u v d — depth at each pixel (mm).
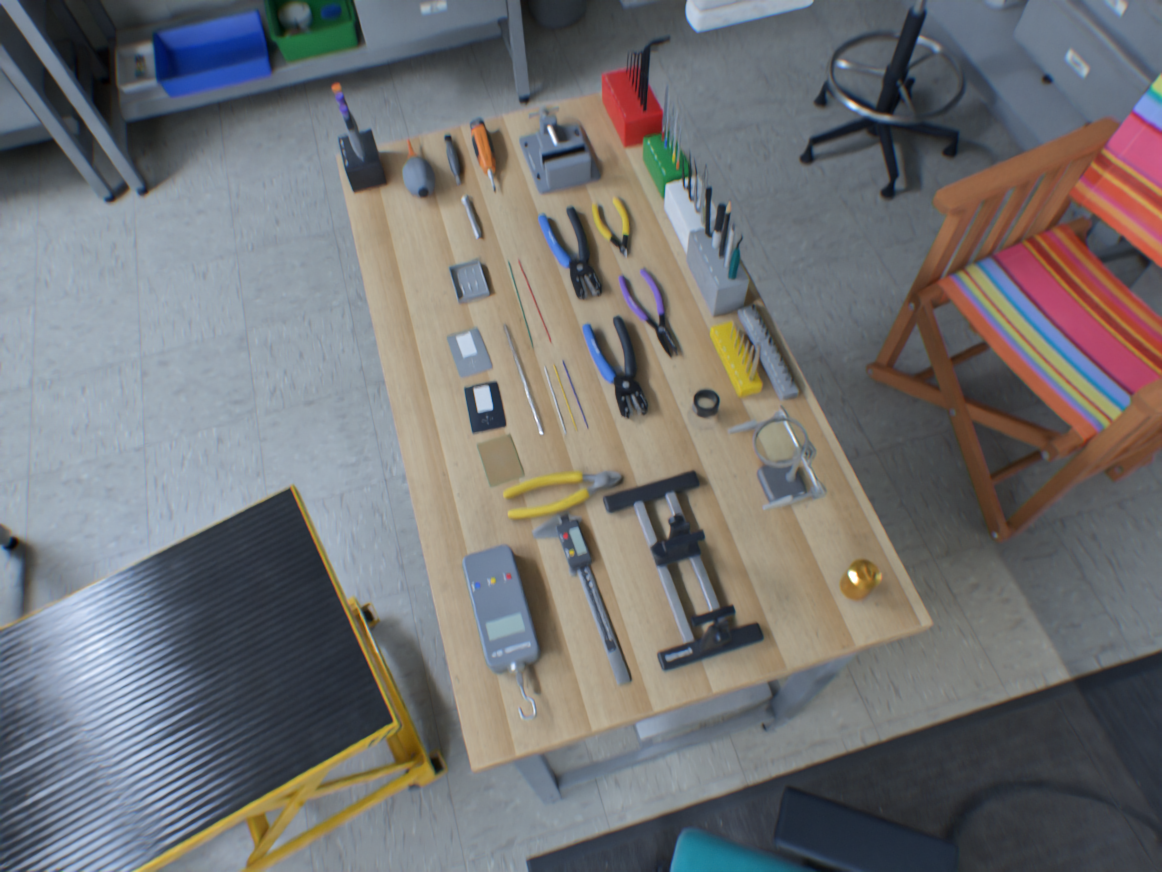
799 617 1007
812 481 1095
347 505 2094
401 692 1858
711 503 1087
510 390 1191
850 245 2420
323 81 2913
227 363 2332
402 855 1696
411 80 2890
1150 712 1753
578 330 1236
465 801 1739
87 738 1222
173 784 1184
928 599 1896
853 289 2341
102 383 2322
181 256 2541
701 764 1750
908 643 1849
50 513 2129
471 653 1008
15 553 2078
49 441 2236
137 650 1283
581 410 1166
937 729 1756
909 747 1743
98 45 2895
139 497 2137
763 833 1679
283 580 1328
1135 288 2123
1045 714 1761
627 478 1112
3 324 2446
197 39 2746
